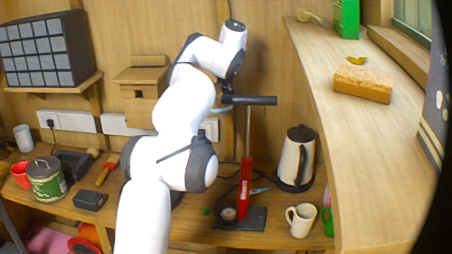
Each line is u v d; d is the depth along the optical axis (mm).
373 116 295
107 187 1279
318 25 777
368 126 280
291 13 971
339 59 498
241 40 851
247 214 951
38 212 2074
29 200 1264
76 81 1278
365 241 150
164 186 582
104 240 1178
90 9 1334
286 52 1038
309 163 950
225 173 1210
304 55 551
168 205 573
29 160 1581
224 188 1126
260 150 1243
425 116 200
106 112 1522
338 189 214
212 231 937
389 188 183
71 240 1577
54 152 1622
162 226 558
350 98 353
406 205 154
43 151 1649
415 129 234
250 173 864
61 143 1751
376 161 223
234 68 843
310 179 983
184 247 1687
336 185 220
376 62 447
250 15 1050
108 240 1167
